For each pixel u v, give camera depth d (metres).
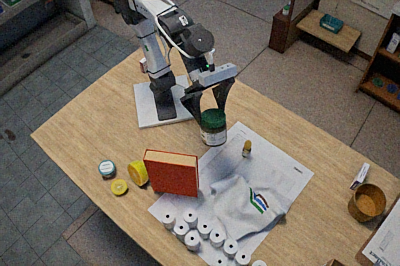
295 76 2.466
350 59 2.574
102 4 3.125
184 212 0.927
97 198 1.019
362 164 1.057
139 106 1.208
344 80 2.436
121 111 1.218
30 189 1.970
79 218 1.863
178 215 0.981
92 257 1.727
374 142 2.102
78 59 2.651
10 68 2.591
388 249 0.878
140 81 1.303
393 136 2.124
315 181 1.030
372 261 0.862
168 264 0.896
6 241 1.765
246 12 2.952
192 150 1.113
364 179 1.024
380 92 2.234
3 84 2.409
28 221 1.844
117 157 1.105
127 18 0.950
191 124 1.174
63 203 1.915
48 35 2.820
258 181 1.001
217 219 0.969
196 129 1.161
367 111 2.257
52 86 2.485
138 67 1.349
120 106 1.232
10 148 2.156
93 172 1.073
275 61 2.564
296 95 2.356
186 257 0.907
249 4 3.030
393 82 2.291
